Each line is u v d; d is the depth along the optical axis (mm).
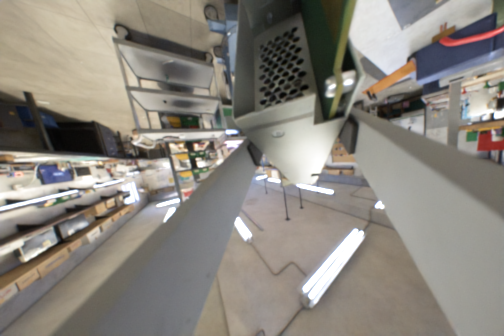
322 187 4283
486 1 321
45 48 989
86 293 1613
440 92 1175
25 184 1736
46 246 1696
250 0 65
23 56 1025
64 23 851
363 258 1536
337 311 1090
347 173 3934
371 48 430
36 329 1290
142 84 1564
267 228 2428
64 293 1660
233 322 952
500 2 304
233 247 2050
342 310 1091
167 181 5986
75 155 1774
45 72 1200
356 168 3917
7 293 1225
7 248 1311
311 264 1557
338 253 1606
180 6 851
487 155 2143
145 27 946
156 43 1078
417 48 466
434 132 2558
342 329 981
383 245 1676
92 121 2333
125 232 3122
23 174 1584
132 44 923
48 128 2081
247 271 1590
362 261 1500
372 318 1017
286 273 1490
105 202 2787
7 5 730
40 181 1777
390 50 455
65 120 2189
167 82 1378
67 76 1282
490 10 326
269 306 1196
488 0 319
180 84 1445
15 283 1294
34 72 1183
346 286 1267
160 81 1344
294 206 3183
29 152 1277
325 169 4548
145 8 835
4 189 1539
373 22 334
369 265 1441
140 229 3165
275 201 3678
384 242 1721
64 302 1536
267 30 76
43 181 1789
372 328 963
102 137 2469
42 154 1409
